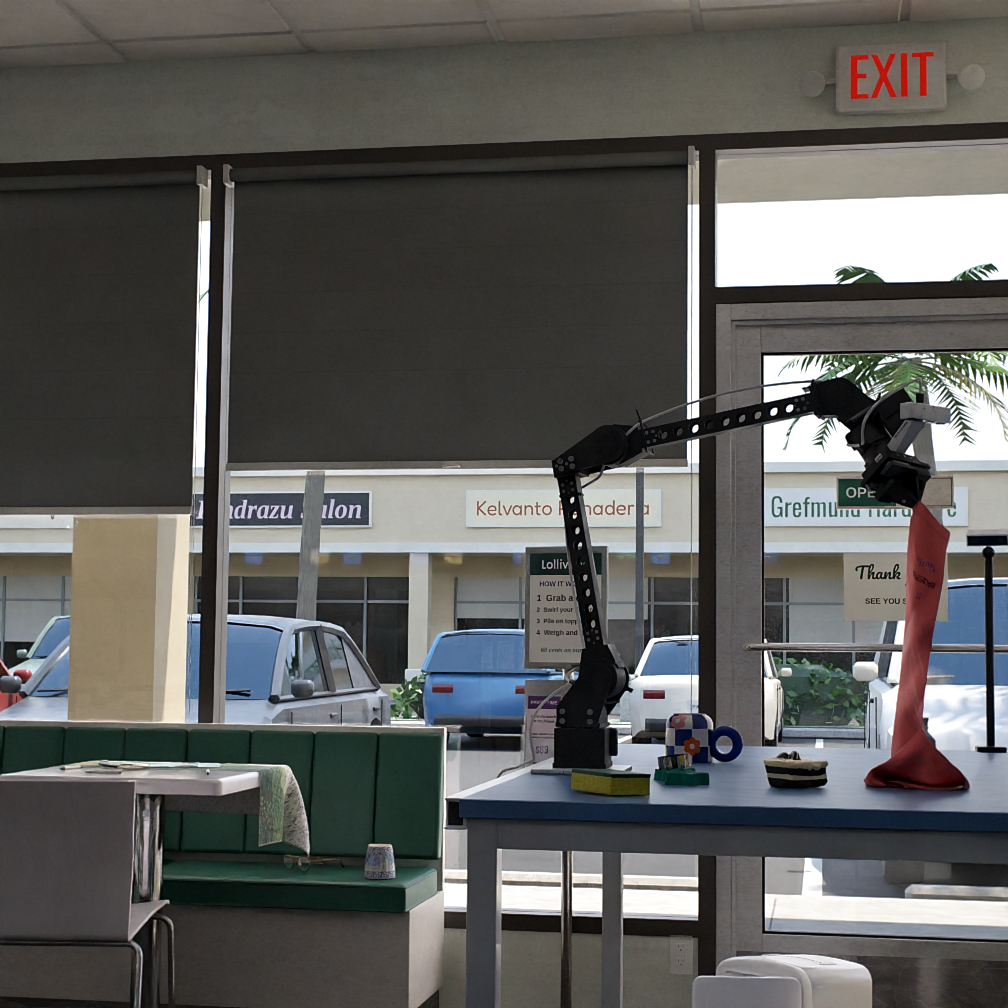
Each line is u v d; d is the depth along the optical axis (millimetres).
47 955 5017
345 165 5524
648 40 5445
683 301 5340
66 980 5001
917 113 5282
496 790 2582
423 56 5569
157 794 4558
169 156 5686
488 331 5437
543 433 5379
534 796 2482
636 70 5444
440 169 5468
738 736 3275
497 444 5401
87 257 5694
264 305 5573
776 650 5193
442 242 5490
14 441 5680
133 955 4526
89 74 5764
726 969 4070
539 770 2938
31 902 3943
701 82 5405
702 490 5296
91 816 3929
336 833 5273
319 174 5537
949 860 2317
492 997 2408
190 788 4268
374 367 5491
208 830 5341
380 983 4844
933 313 5225
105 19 5348
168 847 5353
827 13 5238
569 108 5471
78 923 3941
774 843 2359
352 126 5591
